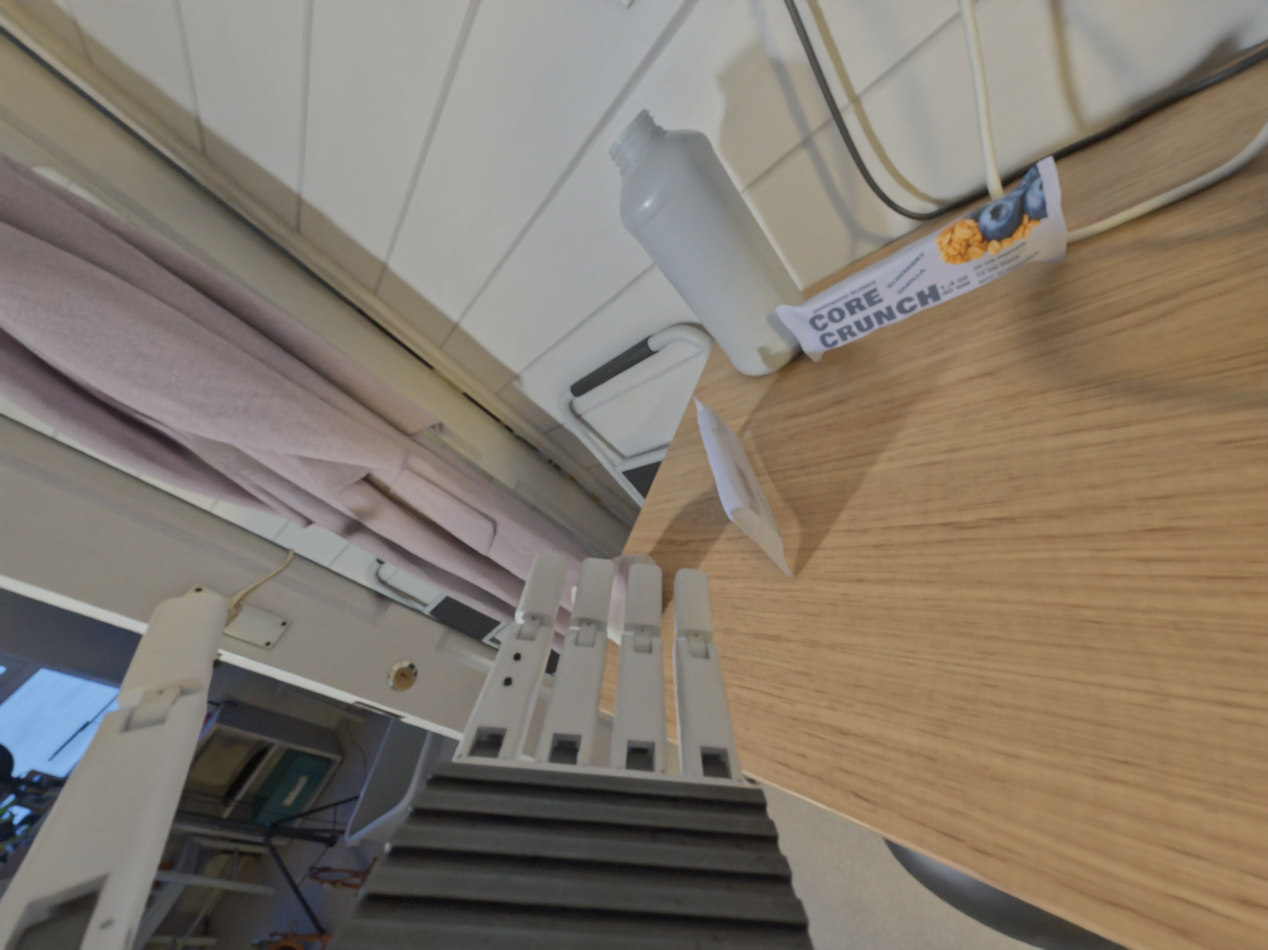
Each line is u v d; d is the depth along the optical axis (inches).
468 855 2.82
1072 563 6.24
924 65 12.45
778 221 17.20
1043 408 7.92
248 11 18.30
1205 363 6.65
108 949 2.49
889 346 11.94
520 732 4.37
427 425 26.37
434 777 3.35
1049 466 7.24
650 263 20.82
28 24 22.48
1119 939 4.23
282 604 21.82
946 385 9.76
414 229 24.67
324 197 25.25
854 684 7.22
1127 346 7.59
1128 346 7.58
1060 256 9.63
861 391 11.59
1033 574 6.47
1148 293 7.92
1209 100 9.70
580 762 4.11
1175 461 6.16
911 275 10.68
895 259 10.60
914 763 6.06
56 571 17.07
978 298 10.76
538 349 29.28
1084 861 4.62
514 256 23.56
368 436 23.59
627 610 6.12
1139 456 6.49
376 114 19.87
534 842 2.92
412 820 3.03
